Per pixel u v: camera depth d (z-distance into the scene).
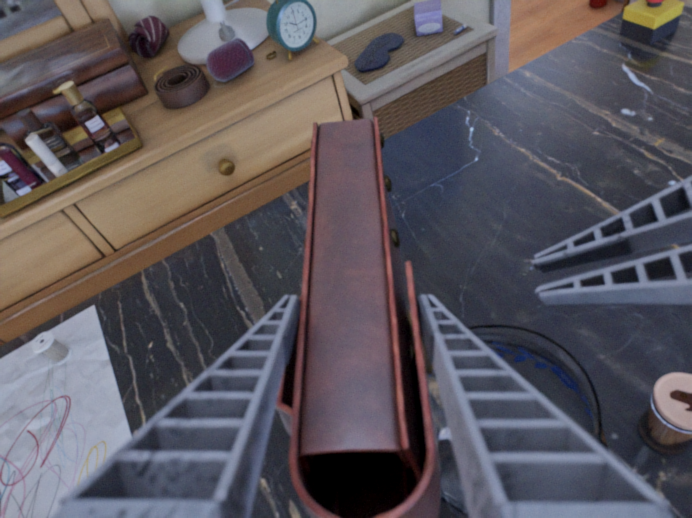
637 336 0.557
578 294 0.165
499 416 0.103
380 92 1.166
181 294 0.755
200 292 0.749
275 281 0.730
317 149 0.228
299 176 1.022
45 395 0.686
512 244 0.679
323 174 0.215
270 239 0.790
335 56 0.897
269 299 0.710
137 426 0.623
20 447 0.640
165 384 0.654
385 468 0.225
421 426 0.193
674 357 0.533
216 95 0.900
